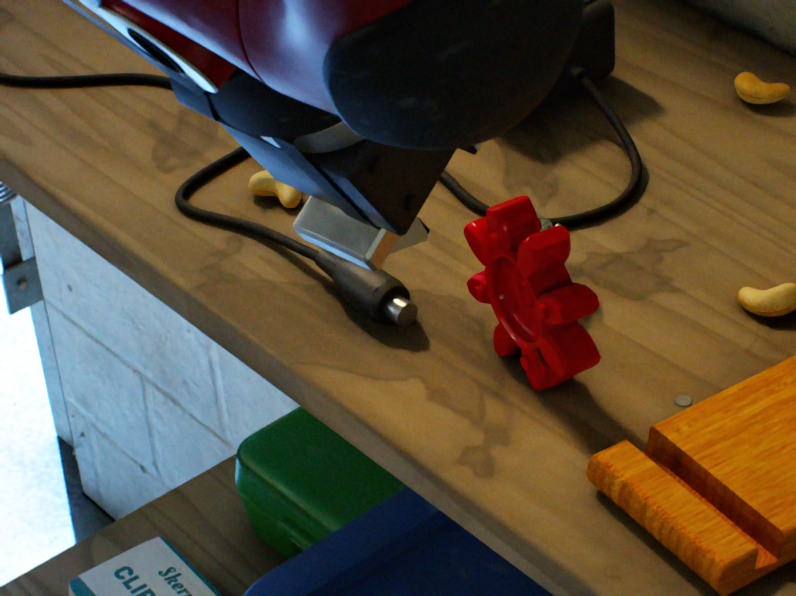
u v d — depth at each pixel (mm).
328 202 799
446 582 1243
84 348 2091
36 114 1156
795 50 1151
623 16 1194
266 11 548
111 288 1980
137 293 1940
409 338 983
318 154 750
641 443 916
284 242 1035
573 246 1030
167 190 1091
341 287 997
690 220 1040
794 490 861
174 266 1039
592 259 1021
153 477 2094
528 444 921
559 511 887
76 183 1102
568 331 923
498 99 550
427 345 978
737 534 844
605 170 1078
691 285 1000
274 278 1026
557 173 1079
